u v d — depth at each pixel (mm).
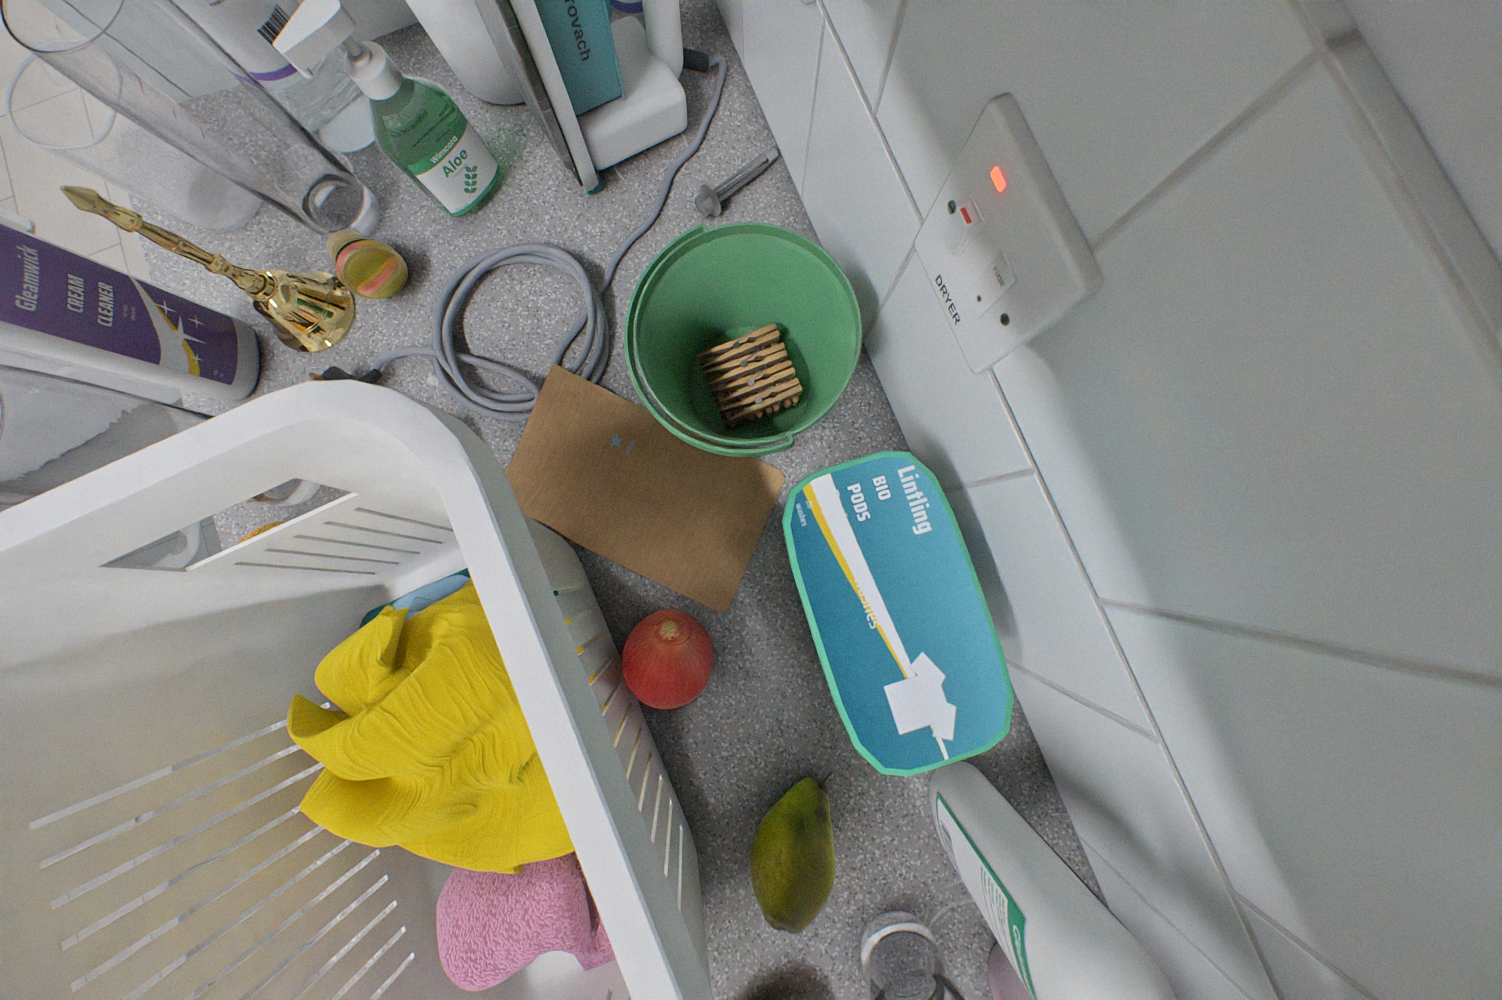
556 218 417
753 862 318
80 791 236
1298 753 157
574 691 191
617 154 398
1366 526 117
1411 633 116
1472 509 98
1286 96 102
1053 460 220
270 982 266
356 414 195
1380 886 147
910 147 235
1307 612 137
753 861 318
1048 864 246
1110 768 274
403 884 345
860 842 360
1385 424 106
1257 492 138
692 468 391
